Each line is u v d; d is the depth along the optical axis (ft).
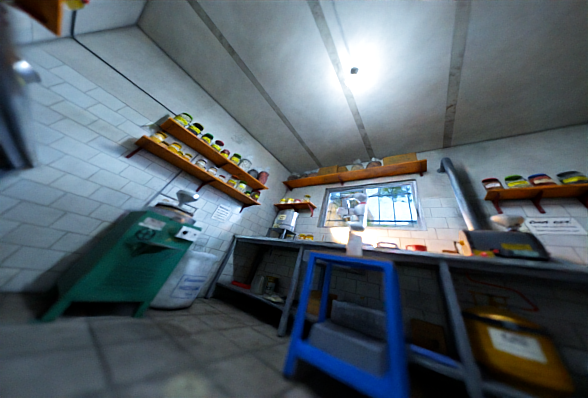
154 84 5.597
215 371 2.261
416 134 6.923
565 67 4.317
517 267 2.868
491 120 5.840
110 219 4.340
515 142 5.989
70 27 4.020
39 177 3.587
